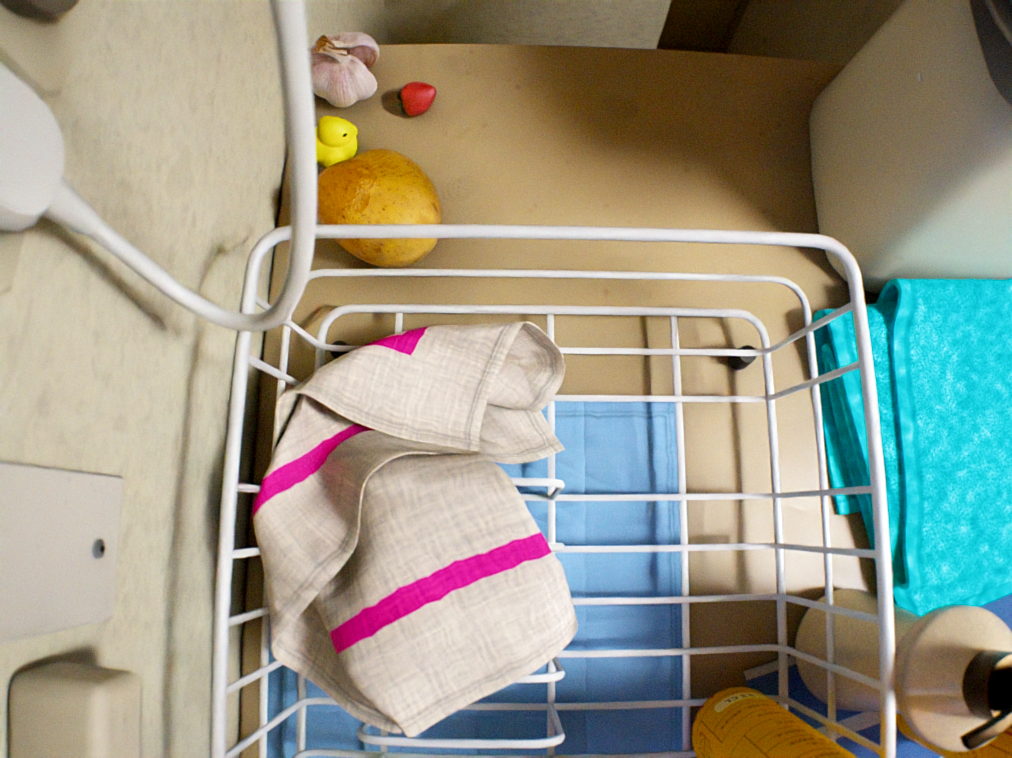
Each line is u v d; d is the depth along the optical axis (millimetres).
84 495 216
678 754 326
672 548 353
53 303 205
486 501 276
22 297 189
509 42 838
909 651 248
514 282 414
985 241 330
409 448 310
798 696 352
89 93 217
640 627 364
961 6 282
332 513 301
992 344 375
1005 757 246
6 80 134
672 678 357
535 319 408
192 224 309
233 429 265
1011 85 267
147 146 262
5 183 138
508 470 385
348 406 321
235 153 357
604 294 412
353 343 403
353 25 617
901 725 336
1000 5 243
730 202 429
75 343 218
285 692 352
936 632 246
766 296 414
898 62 327
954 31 283
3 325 180
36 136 147
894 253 365
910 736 330
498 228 287
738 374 401
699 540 377
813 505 382
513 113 444
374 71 452
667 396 374
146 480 268
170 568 287
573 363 402
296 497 297
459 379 350
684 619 347
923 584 344
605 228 288
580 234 288
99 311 233
